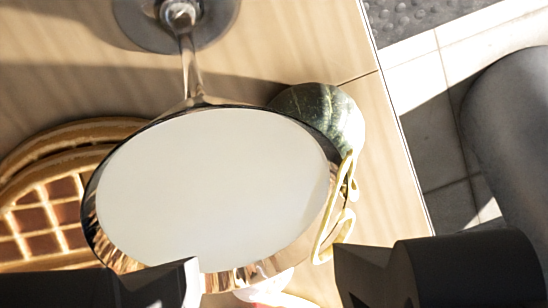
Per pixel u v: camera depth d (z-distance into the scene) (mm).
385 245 668
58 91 493
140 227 349
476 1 1635
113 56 484
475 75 1781
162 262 368
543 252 1467
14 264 537
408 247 120
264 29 493
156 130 313
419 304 115
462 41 1705
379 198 625
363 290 157
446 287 115
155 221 349
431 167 1963
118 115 516
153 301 149
